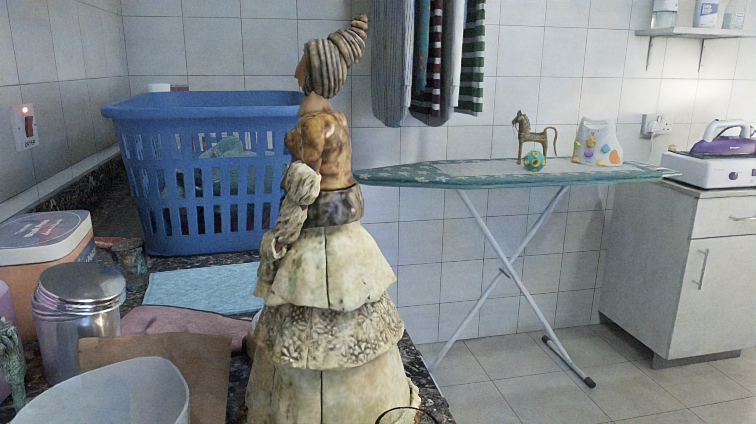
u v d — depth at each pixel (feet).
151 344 1.653
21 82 3.219
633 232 7.293
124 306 2.380
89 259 2.337
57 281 1.726
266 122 2.828
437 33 4.818
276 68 6.145
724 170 6.097
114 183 4.837
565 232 7.667
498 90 6.826
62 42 3.918
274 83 6.187
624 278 7.532
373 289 1.358
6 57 3.038
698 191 6.132
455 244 7.319
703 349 6.848
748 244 6.512
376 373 1.412
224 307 2.355
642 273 7.151
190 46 5.873
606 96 7.197
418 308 7.475
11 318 1.730
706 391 6.531
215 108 2.694
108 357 1.623
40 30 3.529
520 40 6.703
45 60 3.595
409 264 7.248
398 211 6.991
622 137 7.435
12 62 3.110
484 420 5.999
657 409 6.187
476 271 7.516
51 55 3.702
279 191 2.998
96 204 4.107
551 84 6.967
